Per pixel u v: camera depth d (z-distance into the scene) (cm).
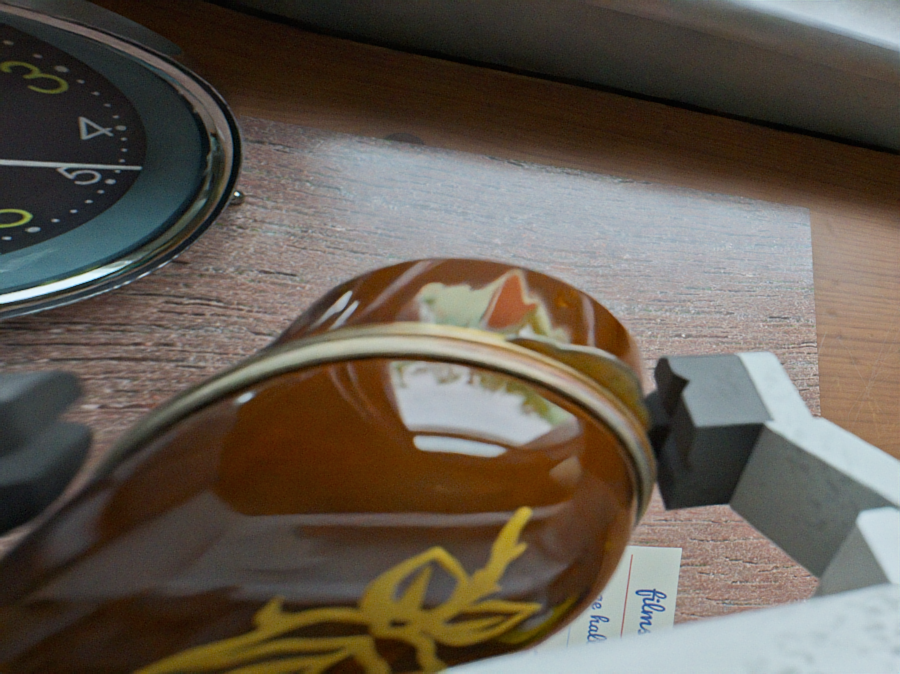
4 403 6.4
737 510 9.4
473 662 7.2
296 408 6.5
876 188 43.0
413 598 6.4
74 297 22.8
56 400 6.8
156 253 23.9
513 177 32.6
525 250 31.5
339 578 6.2
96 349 23.9
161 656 6.2
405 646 6.7
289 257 26.9
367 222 28.7
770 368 9.7
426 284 8.6
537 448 7.2
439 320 7.9
